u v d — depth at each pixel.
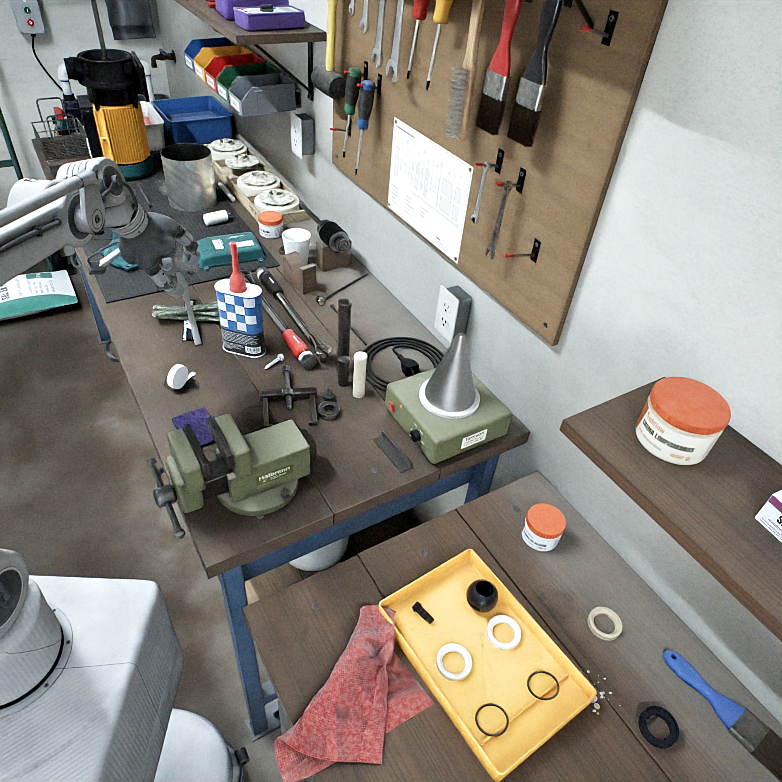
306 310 1.551
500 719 0.896
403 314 1.574
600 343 1.049
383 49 1.319
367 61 1.387
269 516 1.073
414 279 1.527
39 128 2.876
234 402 1.280
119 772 0.837
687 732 0.906
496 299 1.235
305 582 1.038
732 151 0.761
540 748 0.873
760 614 0.662
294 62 1.752
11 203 0.789
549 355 1.173
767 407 0.821
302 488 1.125
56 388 2.537
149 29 2.819
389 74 1.258
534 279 1.120
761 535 0.729
